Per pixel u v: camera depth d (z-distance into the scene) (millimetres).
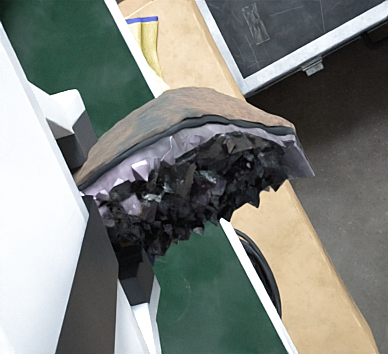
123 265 149
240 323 464
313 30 904
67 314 54
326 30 900
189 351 476
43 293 72
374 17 884
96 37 446
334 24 897
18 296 66
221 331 468
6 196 69
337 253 1243
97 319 68
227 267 458
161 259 467
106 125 457
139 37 740
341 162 1210
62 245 81
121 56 445
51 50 454
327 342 784
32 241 72
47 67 457
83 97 456
